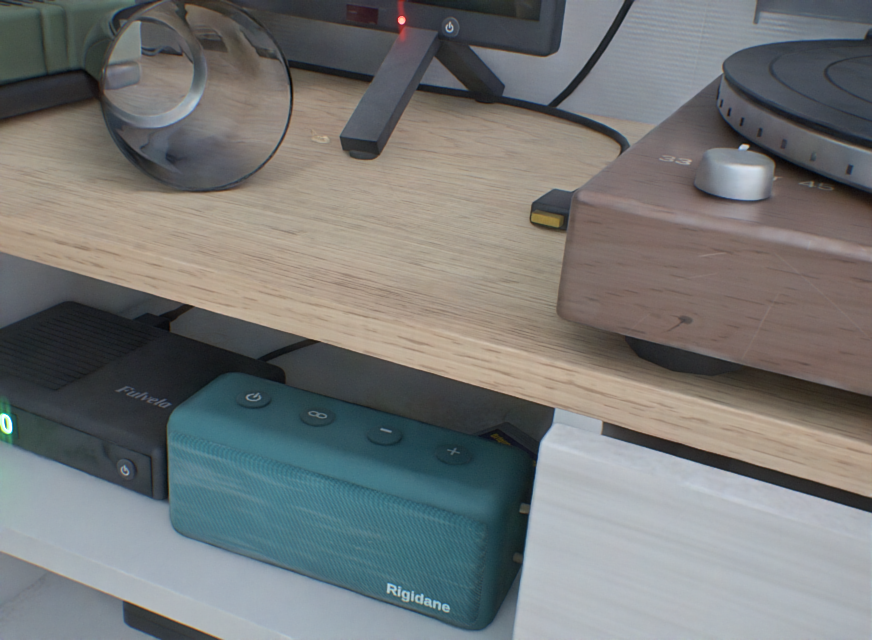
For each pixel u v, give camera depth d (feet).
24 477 1.873
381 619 1.604
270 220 1.487
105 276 1.380
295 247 1.397
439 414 2.203
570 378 1.143
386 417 1.667
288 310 1.273
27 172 1.589
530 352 1.159
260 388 1.720
